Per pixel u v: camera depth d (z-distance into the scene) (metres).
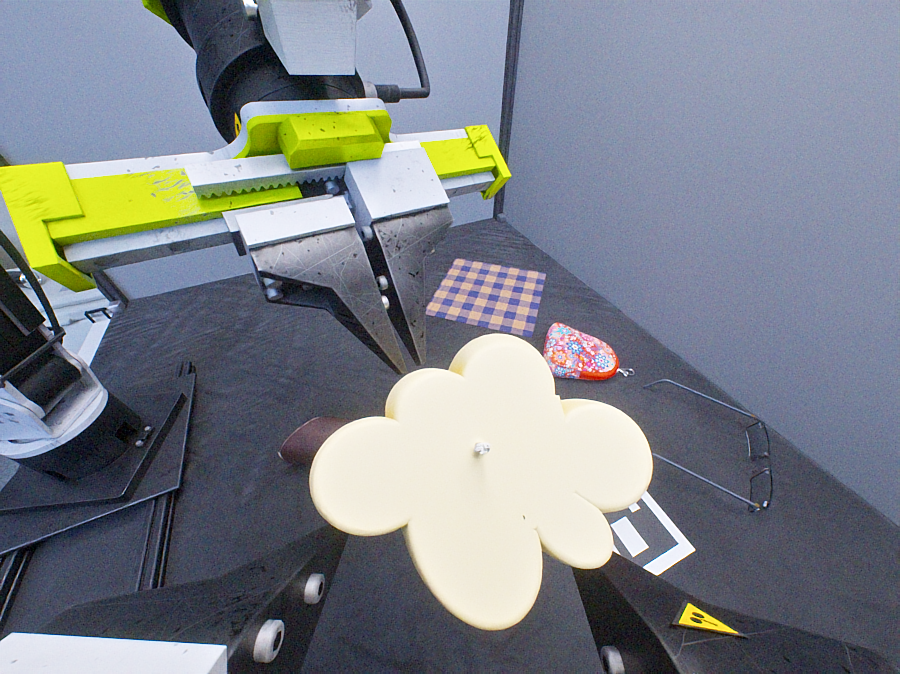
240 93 0.122
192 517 0.384
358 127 0.121
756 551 0.349
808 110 0.333
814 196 0.347
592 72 0.539
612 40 0.494
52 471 0.366
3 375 0.285
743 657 0.056
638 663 0.066
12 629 0.316
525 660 0.294
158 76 0.510
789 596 0.322
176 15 0.142
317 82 0.124
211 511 0.388
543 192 0.735
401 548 0.358
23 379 0.309
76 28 0.452
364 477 0.069
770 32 0.341
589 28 0.522
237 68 0.119
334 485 0.069
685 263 0.492
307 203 0.119
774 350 0.420
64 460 0.355
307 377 0.531
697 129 0.427
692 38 0.403
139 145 0.549
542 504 0.069
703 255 0.465
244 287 0.713
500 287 0.692
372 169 0.133
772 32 0.340
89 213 0.101
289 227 0.114
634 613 0.067
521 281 0.706
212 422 0.475
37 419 0.316
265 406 0.492
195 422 0.475
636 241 0.556
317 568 0.089
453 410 0.075
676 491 0.394
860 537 0.356
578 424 0.074
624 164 0.535
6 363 0.289
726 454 0.425
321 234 0.121
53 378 0.327
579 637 0.304
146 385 0.526
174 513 0.388
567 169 0.650
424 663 0.294
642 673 0.064
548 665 0.291
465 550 0.065
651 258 0.540
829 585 0.327
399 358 0.134
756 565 0.340
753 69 0.361
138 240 0.109
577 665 0.291
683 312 0.517
